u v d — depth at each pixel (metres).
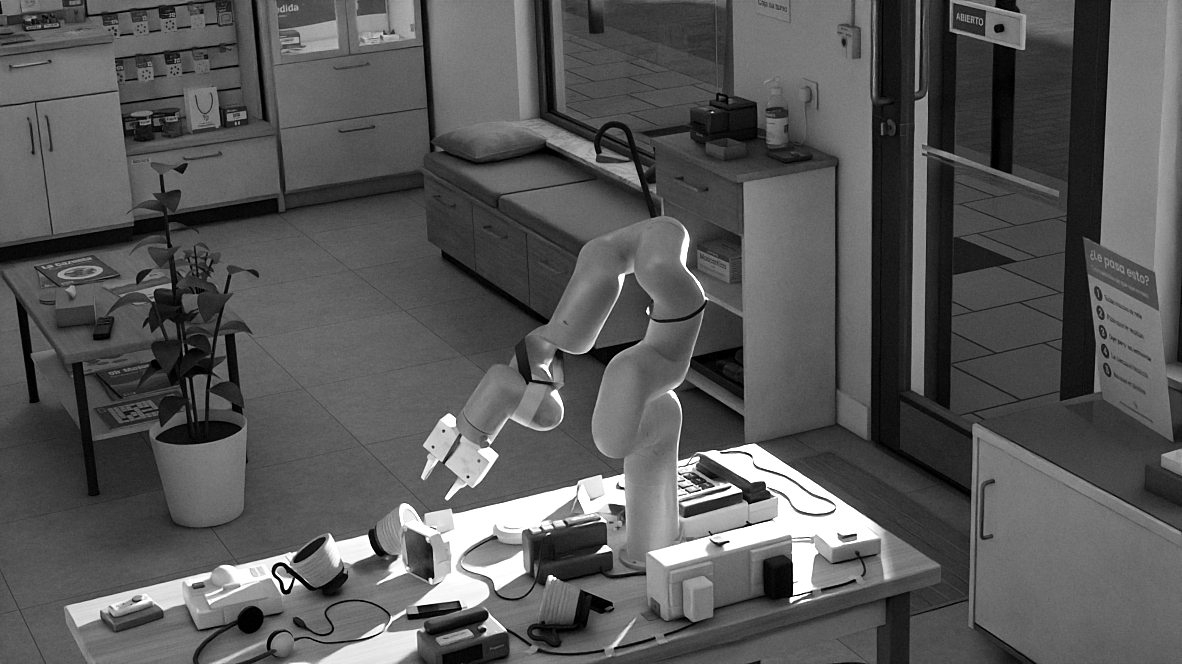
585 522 3.540
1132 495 4.335
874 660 4.940
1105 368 4.797
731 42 9.769
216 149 8.772
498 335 7.339
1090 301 5.158
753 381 6.209
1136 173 4.906
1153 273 4.441
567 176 7.684
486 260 7.690
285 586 3.540
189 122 8.815
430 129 9.318
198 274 6.128
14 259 8.511
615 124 6.570
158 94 9.022
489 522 3.759
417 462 6.244
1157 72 4.775
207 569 5.584
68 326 6.168
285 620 3.417
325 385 6.923
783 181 6.056
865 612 3.532
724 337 6.749
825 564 3.533
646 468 3.490
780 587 3.378
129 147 8.611
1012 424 4.740
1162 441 4.599
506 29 8.297
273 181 8.928
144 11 8.786
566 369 6.972
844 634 3.525
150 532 5.833
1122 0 4.842
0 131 8.262
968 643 5.001
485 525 3.747
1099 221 5.069
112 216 8.567
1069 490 4.475
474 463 3.513
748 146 6.284
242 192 8.879
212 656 3.307
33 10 8.631
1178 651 4.231
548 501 3.838
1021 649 4.754
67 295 6.267
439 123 9.197
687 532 3.623
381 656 3.282
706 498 3.643
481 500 5.950
